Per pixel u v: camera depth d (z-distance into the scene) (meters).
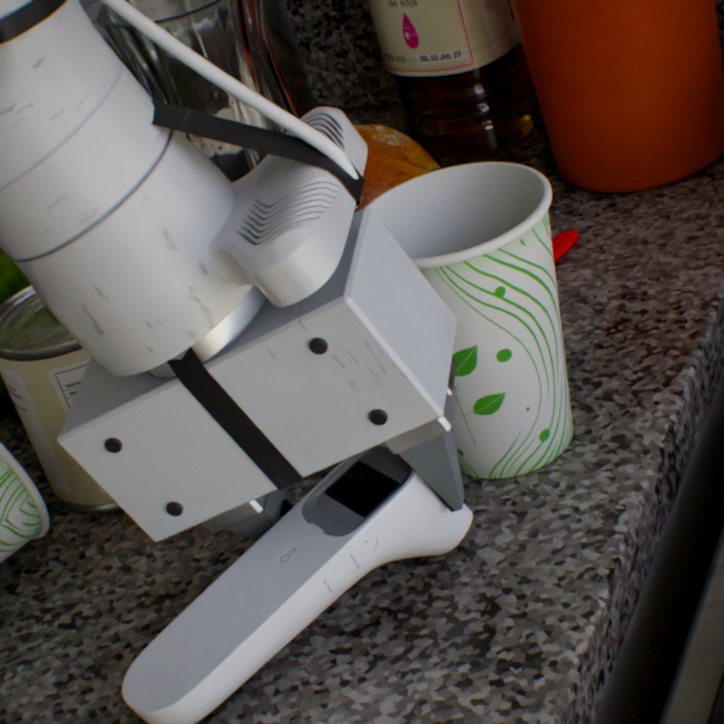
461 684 0.574
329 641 0.613
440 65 0.910
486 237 0.681
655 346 0.724
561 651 0.574
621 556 0.612
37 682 0.640
